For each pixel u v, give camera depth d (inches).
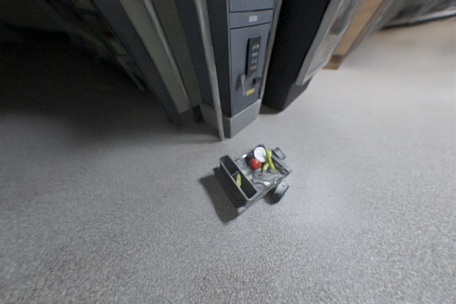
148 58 28.07
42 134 38.69
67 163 32.26
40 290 19.79
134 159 32.83
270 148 35.68
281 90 41.94
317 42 30.54
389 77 67.28
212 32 21.94
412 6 138.75
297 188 27.50
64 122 42.45
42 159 33.14
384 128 41.56
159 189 27.25
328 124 43.48
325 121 44.70
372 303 18.48
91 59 83.40
